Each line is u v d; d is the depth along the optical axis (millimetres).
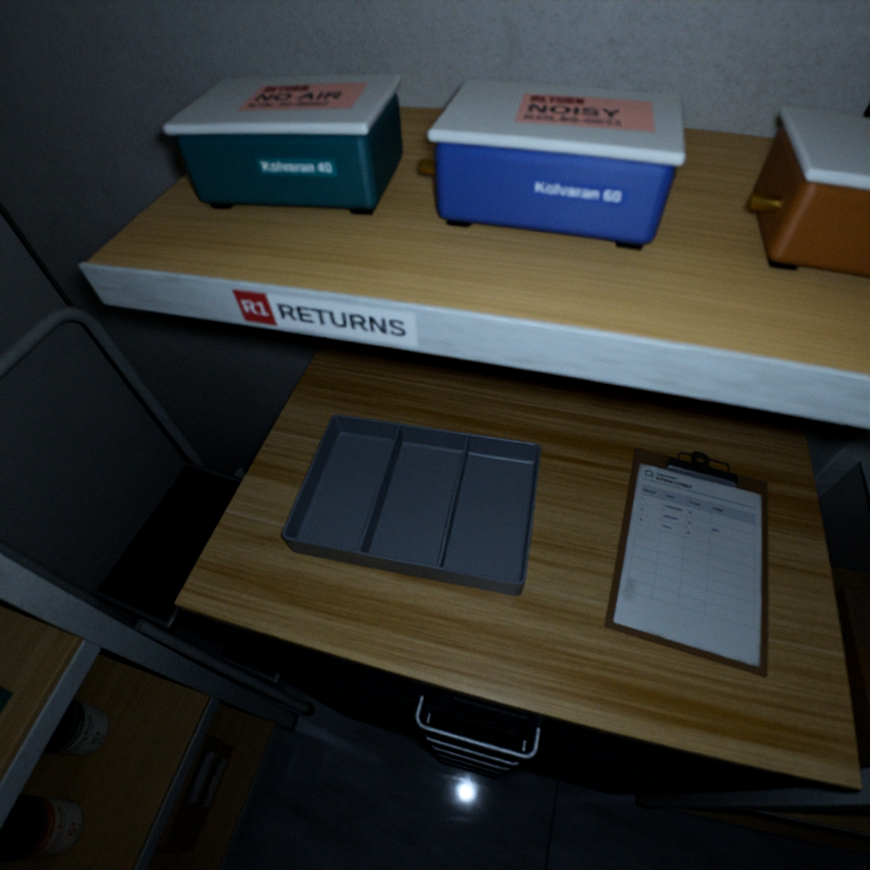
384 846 1120
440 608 534
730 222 352
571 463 637
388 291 319
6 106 621
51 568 1011
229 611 541
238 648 1169
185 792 957
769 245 307
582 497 607
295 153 339
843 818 690
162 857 1006
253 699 1031
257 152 343
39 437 936
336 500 617
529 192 317
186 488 1150
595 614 523
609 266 325
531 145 292
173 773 789
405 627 524
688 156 416
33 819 653
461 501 608
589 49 426
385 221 370
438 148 313
